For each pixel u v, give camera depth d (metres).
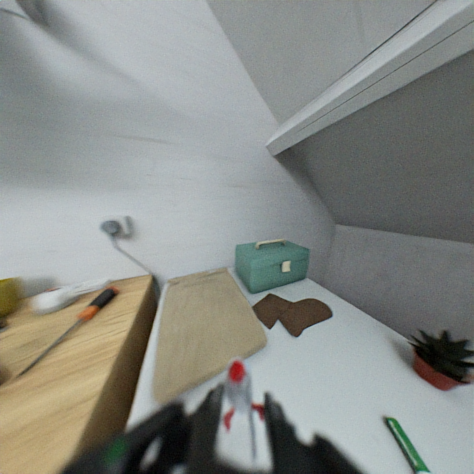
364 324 0.327
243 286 0.475
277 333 0.304
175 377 0.209
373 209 0.616
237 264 0.529
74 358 0.232
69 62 0.306
